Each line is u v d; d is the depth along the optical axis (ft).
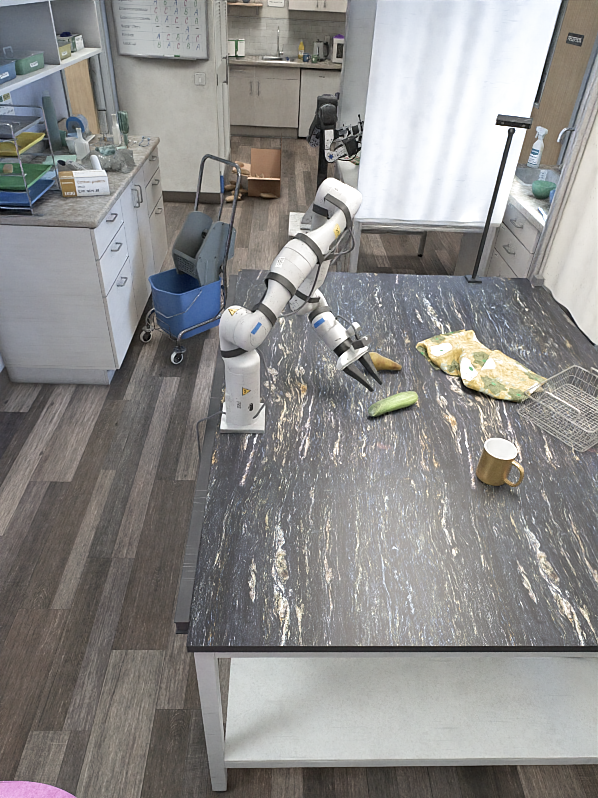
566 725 4.952
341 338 5.281
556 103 12.580
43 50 8.990
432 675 5.254
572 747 4.810
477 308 7.160
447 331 6.652
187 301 10.093
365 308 7.021
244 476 4.589
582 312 6.816
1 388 9.500
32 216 8.081
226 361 4.666
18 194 8.489
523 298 7.450
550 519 4.368
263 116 24.662
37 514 7.526
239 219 16.817
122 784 5.092
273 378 5.717
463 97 8.708
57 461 8.340
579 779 5.293
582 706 5.089
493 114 8.870
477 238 11.818
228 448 4.849
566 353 6.374
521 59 8.423
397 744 4.766
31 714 5.529
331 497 4.448
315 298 5.307
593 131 6.659
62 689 5.732
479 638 3.546
